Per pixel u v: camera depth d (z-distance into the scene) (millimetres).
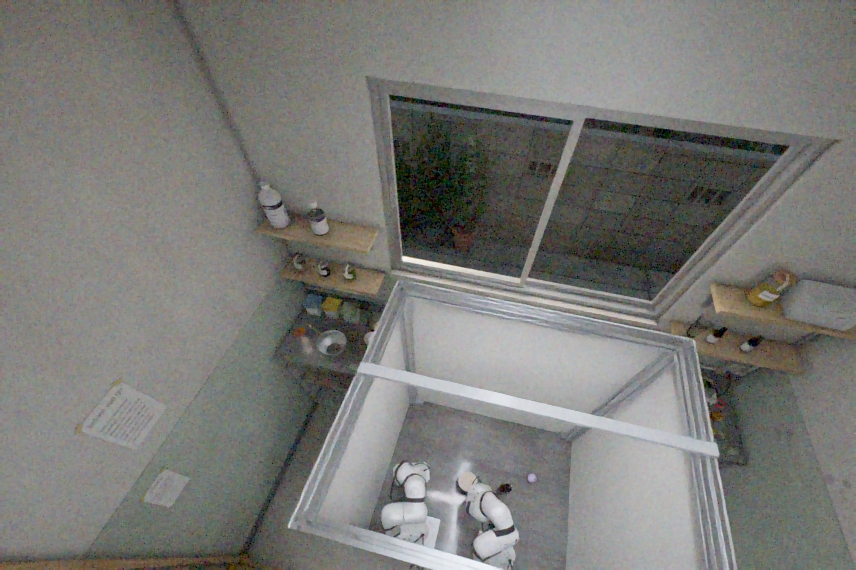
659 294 1712
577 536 1457
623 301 1800
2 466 925
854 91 896
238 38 1127
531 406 845
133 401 1250
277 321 2024
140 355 1238
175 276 1304
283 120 1327
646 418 1139
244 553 2247
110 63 958
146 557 1469
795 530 1480
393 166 1426
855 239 1202
